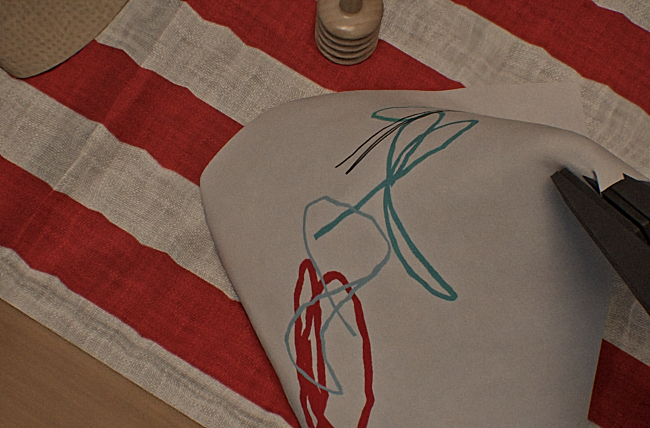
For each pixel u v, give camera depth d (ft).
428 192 1.369
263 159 1.574
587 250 1.357
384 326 1.464
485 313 1.432
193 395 1.605
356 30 1.619
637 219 1.191
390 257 1.420
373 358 1.485
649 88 1.705
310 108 1.597
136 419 1.600
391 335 1.468
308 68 1.697
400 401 1.506
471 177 1.335
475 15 1.720
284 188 1.524
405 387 1.497
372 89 1.694
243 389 1.609
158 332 1.620
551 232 1.350
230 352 1.618
